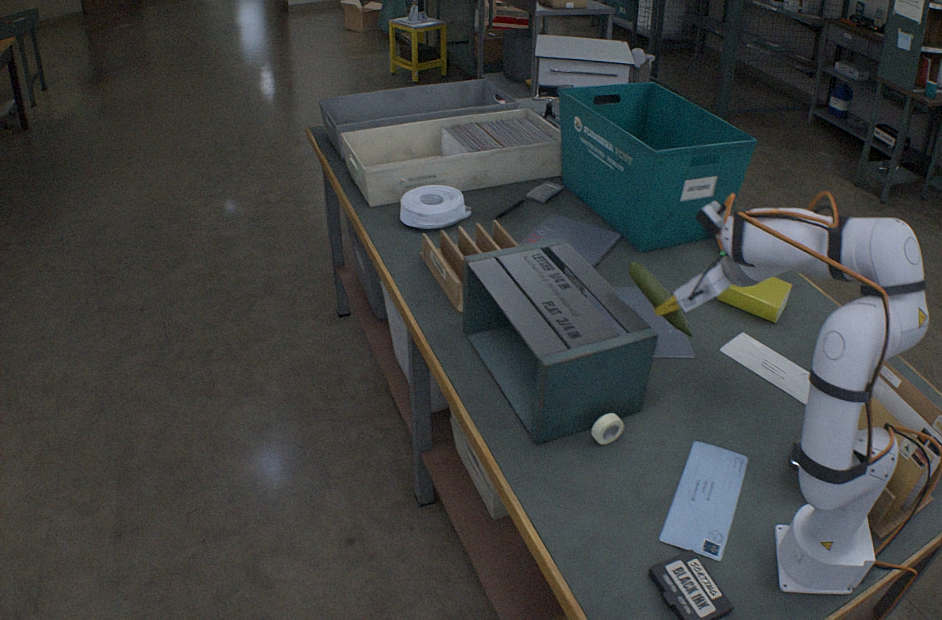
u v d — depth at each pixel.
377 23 6.755
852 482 0.751
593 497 1.088
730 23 4.380
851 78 4.571
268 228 3.445
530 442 1.189
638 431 1.209
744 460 1.140
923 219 3.733
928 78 3.408
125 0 9.696
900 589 1.333
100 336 2.701
